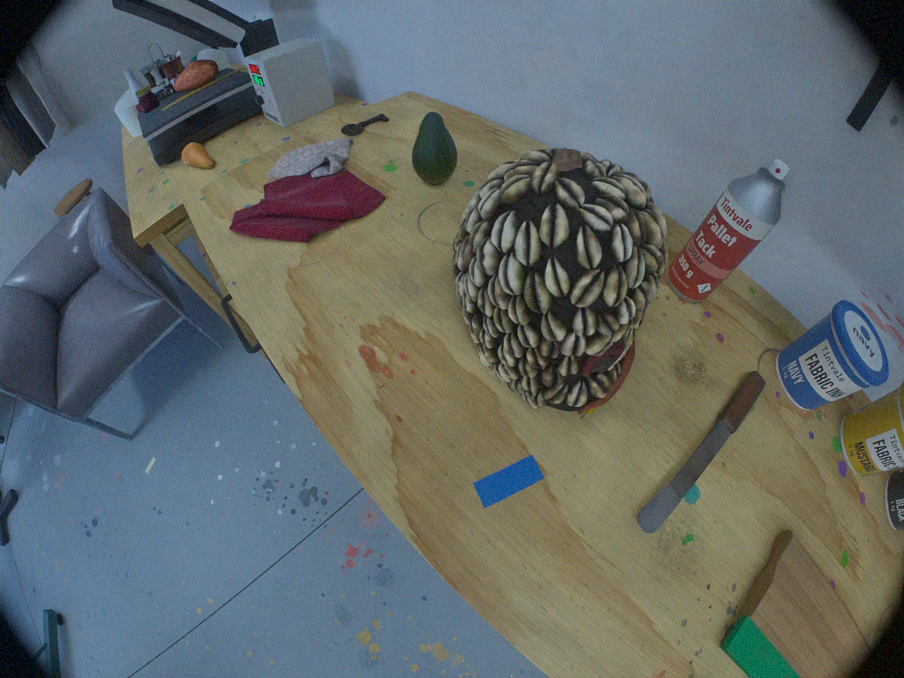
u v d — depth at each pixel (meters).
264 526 0.996
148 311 0.944
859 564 0.180
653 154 0.407
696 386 0.303
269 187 0.468
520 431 0.286
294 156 0.508
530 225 0.162
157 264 1.118
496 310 0.208
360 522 1.020
